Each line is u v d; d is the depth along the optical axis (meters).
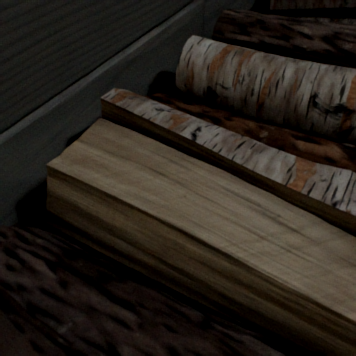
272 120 0.559
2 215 0.480
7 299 0.318
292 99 0.532
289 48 0.623
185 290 0.409
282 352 0.362
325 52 0.605
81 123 0.546
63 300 0.364
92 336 0.346
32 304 0.364
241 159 0.403
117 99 0.450
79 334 0.349
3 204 0.475
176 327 0.352
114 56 0.565
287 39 0.624
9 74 0.419
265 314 0.374
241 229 0.375
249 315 0.386
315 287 0.345
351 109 0.506
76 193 0.412
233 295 0.380
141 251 0.408
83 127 0.552
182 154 0.420
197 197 0.391
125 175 0.403
